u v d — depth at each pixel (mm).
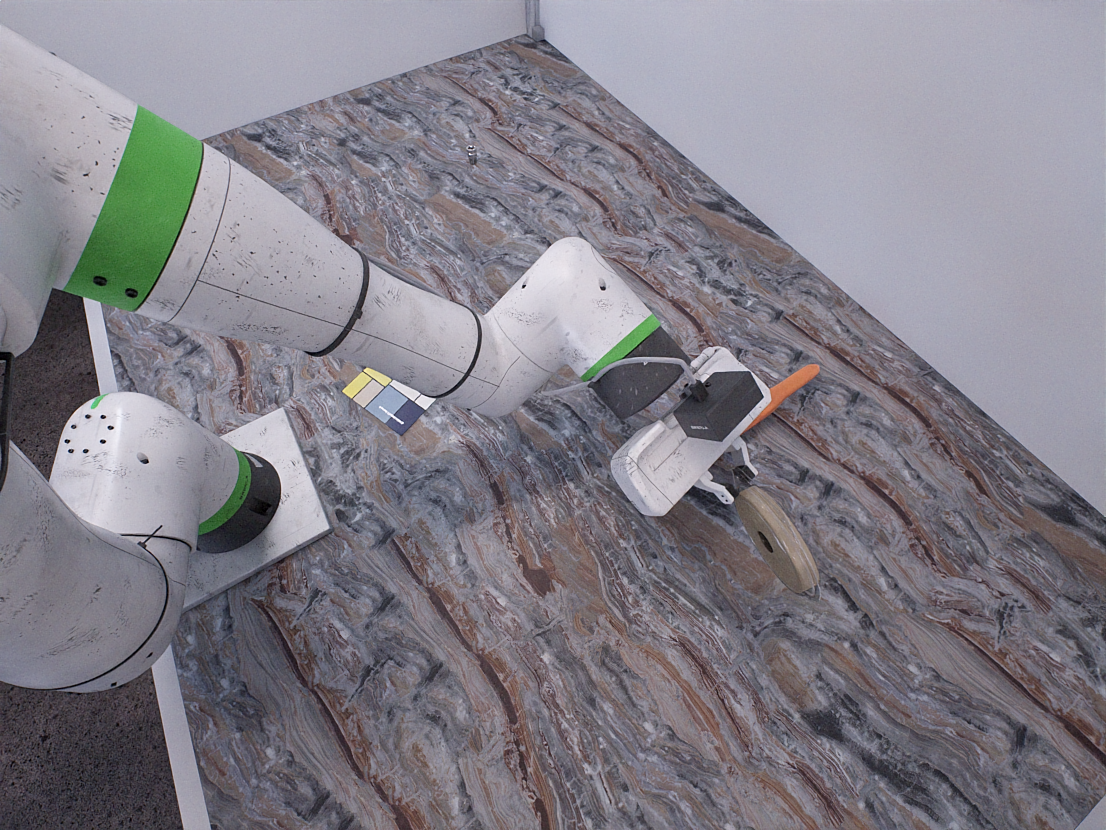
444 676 619
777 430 776
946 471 739
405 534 705
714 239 978
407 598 664
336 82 1218
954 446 759
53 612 293
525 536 702
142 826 1245
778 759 572
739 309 893
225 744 586
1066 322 636
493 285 928
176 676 624
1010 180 617
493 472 749
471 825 547
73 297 2107
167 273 278
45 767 1307
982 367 756
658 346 469
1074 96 532
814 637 634
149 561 415
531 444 770
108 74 984
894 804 550
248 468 664
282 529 694
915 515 708
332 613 656
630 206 1027
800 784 561
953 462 746
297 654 633
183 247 276
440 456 762
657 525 707
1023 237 634
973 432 770
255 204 305
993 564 674
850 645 629
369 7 1132
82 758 1316
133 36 960
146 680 1405
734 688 608
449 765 574
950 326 770
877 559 679
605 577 673
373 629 646
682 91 1019
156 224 264
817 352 846
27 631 286
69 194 236
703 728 588
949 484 729
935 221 717
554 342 489
